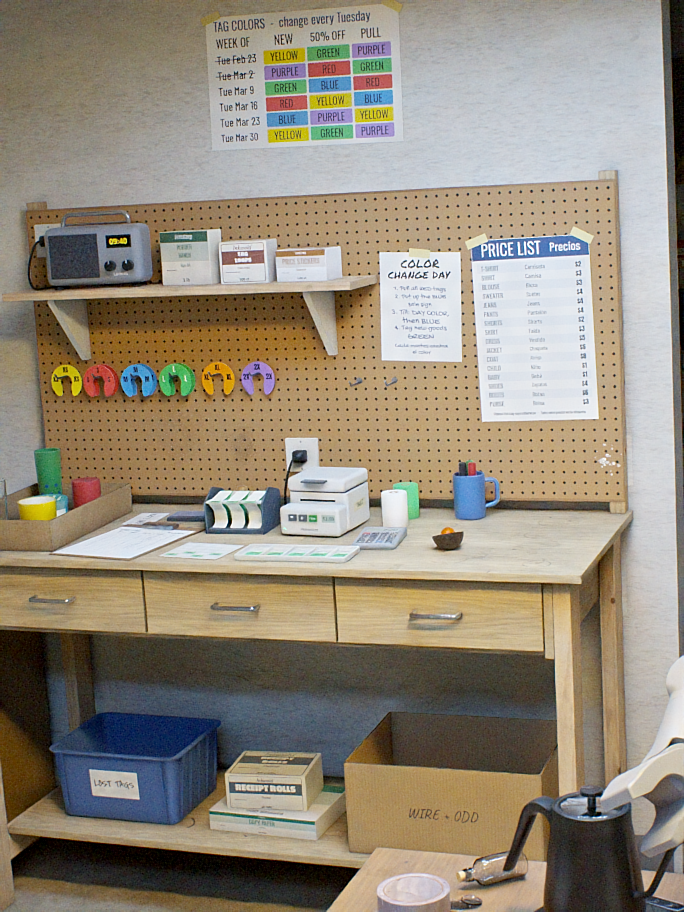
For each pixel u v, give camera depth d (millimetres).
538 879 2277
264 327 4051
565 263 3765
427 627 3460
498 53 3787
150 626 3690
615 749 3880
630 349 3803
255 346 4068
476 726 3988
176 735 4232
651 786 1933
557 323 3796
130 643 4401
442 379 3917
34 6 4169
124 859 4284
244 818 3904
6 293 4074
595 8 3693
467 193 3817
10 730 4288
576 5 3707
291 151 4002
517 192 3776
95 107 4160
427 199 3852
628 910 2025
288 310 4021
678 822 1930
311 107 3962
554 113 3767
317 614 3543
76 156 4203
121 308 4176
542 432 3856
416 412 3954
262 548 3677
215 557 3628
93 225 4051
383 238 3906
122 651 4414
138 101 4117
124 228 3980
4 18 4204
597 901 2015
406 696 4152
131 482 4254
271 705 4288
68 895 4082
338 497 3789
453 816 3660
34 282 4249
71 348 4245
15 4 4186
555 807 2059
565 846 2032
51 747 4057
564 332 3794
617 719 3865
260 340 4060
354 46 3899
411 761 4059
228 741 4351
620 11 3676
